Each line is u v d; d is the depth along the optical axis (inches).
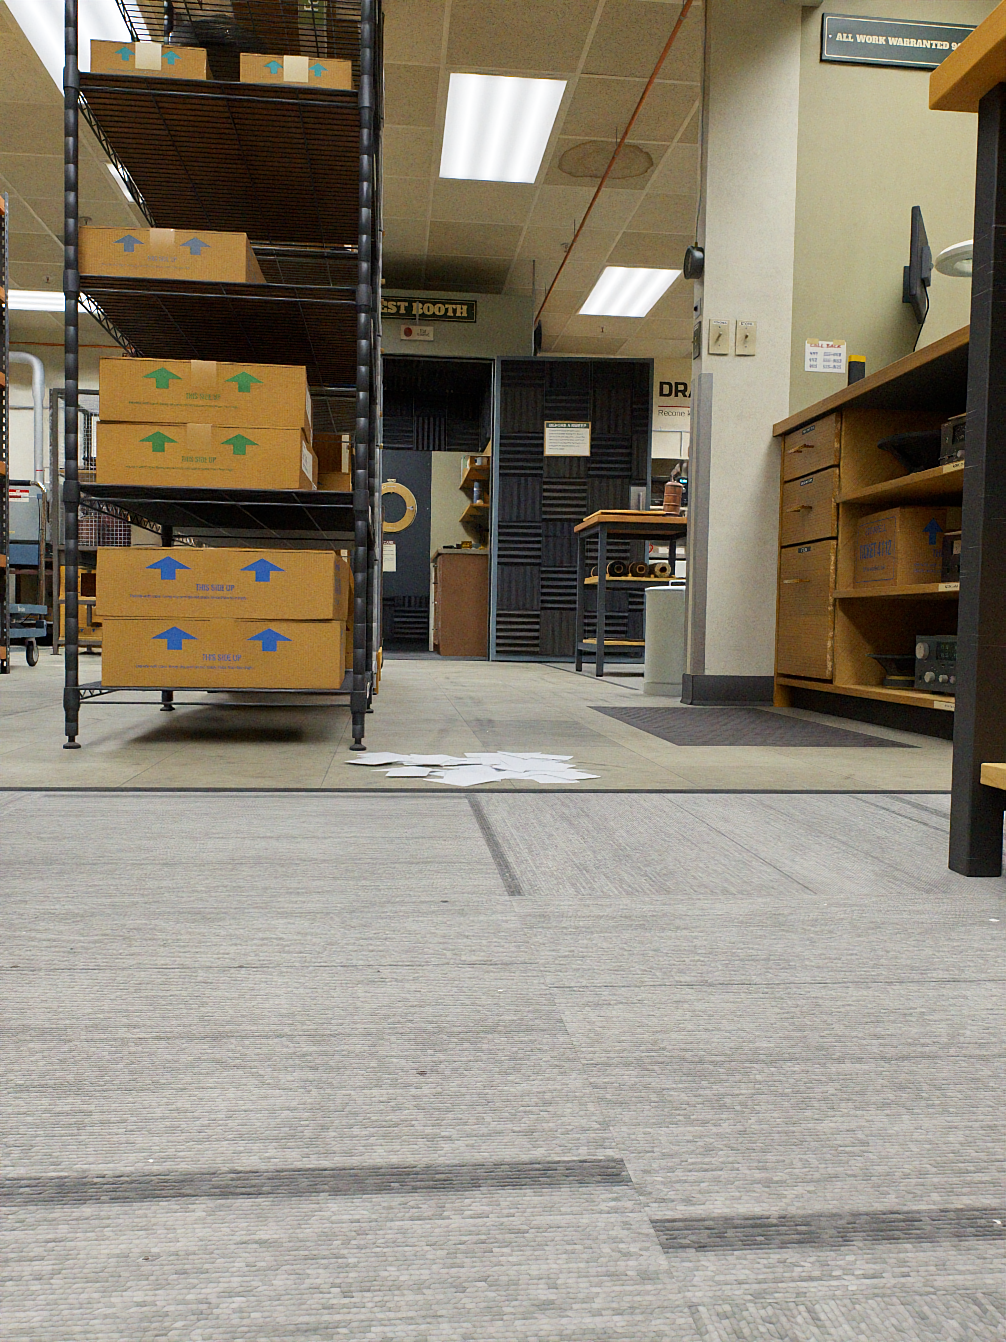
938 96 44.32
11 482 214.50
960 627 44.98
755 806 61.01
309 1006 28.03
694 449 140.84
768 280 138.24
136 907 37.29
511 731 101.18
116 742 86.31
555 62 185.47
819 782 71.12
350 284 129.01
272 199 103.39
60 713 111.09
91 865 43.46
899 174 139.22
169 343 100.28
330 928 35.19
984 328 43.47
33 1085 23.01
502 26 174.45
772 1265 17.00
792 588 134.25
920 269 130.66
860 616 122.55
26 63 189.17
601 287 307.30
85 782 65.19
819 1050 25.74
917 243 127.23
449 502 381.28
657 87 193.41
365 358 82.45
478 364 342.18
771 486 139.65
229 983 29.69
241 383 83.51
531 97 197.40
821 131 137.93
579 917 37.08
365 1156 20.22
